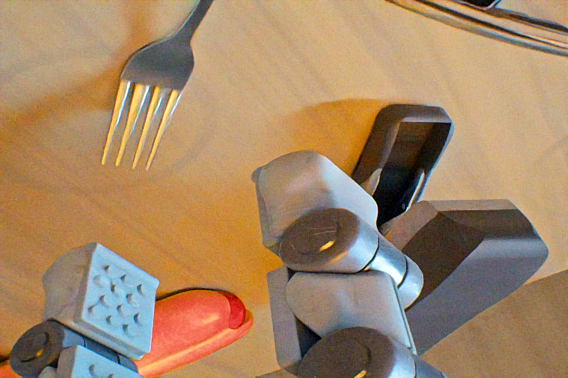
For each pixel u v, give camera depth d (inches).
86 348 5.17
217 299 14.05
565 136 13.05
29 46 9.48
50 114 10.47
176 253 13.62
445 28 10.57
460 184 13.57
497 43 10.97
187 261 13.88
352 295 4.13
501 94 11.88
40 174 11.37
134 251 13.34
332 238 4.28
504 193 14.06
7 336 14.84
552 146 13.20
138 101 10.27
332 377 3.57
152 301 5.90
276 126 11.52
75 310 5.22
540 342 44.69
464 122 12.25
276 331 4.07
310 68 10.72
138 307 5.72
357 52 10.64
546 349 44.24
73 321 5.17
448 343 47.09
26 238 12.51
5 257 12.80
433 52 10.90
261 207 4.94
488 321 47.00
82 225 12.51
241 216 13.11
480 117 12.23
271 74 10.67
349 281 4.22
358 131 11.95
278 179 4.95
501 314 46.96
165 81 10.26
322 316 3.98
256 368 17.94
